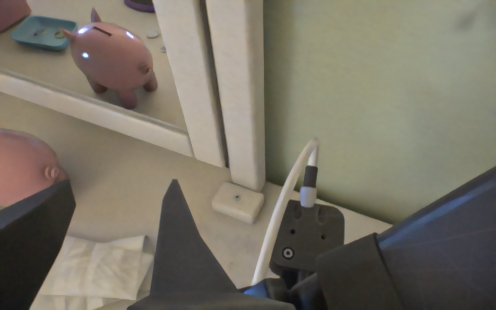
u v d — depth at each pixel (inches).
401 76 13.69
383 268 3.71
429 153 15.87
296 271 9.78
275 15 13.93
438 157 15.84
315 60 14.66
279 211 8.31
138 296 17.66
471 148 14.85
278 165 20.98
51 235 4.50
